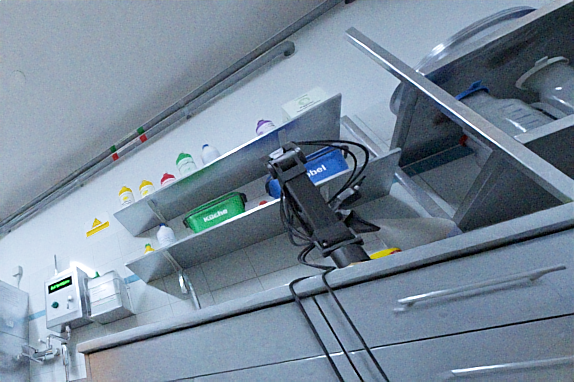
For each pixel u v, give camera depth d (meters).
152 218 1.698
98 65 1.834
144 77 1.907
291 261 1.259
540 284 0.534
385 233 0.833
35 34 1.682
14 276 2.459
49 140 2.261
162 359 0.914
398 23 1.341
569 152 0.709
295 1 1.613
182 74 1.903
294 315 0.745
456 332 0.574
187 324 0.881
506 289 0.555
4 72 1.842
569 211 0.520
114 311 1.581
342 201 0.916
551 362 0.476
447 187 1.041
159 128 1.961
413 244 0.798
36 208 2.553
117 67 1.849
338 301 0.658
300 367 0.701
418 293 0.624
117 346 1.043
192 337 0.882
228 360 0.800
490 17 0.846
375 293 0.666
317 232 0.801
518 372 0.515
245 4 1.613
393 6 1.381
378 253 0.823
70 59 1.798
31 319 2.165
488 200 0.846
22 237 2.651
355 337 0.660
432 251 0.607
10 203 2.816
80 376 1.718
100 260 1.949
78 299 1.764
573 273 0.517
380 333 0.638
